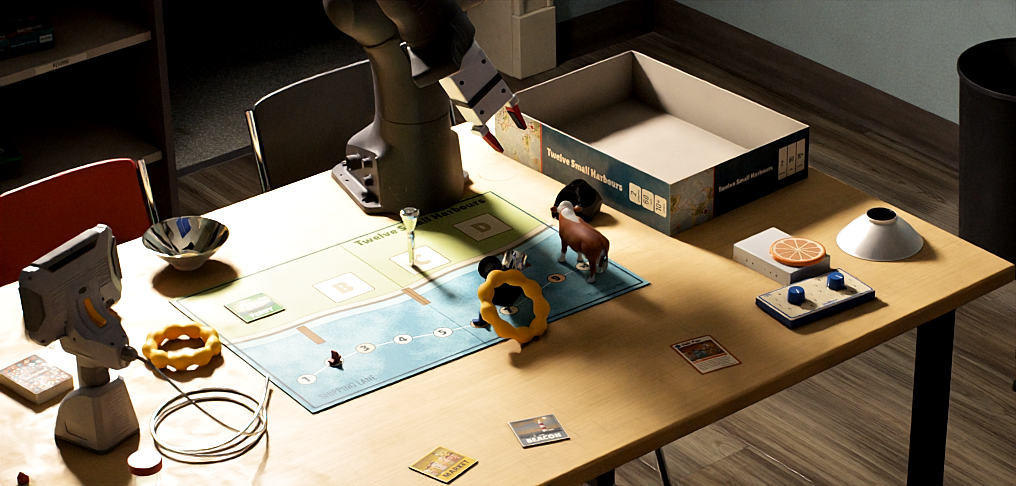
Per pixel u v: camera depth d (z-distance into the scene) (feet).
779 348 11.049
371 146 12.283
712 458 14.832
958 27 17.777
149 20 15.498
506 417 10.592
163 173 15.977
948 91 18.061
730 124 12.861
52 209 12.467
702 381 10.816
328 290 11.593
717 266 11.733
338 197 12.455
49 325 10.108
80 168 12.550
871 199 12.310
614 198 12.241
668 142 12.913
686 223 12.047
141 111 15.963
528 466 10.252
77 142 16.043
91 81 16.423
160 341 11.139
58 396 10.812
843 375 15.638
